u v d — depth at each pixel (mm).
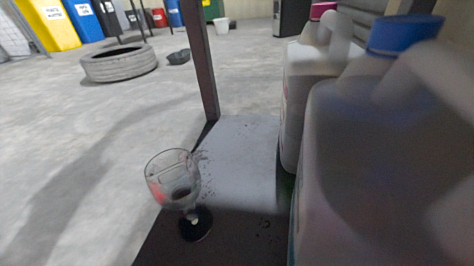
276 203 332
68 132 981
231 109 1013
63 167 760
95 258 469
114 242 496
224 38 2718
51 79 1834
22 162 812
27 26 2498
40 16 2824
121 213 564
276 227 299
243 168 406
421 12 335
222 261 268
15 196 659
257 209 326
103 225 539
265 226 302
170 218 328
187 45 2560
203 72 483
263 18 4252
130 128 954
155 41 3091
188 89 1297
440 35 354
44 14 2855
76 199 623
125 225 532
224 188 369
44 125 1070
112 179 681
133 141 860
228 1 4304
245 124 542
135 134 905
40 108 1275
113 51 1909
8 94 1585
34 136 981
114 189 642
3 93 1620
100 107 1195
